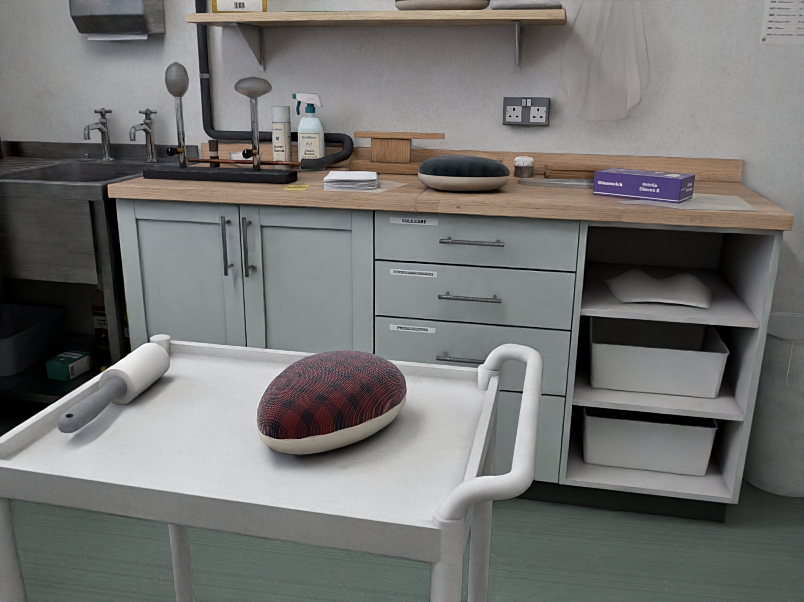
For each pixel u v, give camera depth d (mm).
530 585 1795
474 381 1033
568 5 2225
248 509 708
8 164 2580
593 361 2038
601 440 2097
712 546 1948
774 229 1719
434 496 758
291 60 2459
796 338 2299
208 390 1008
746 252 2002
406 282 1990
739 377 1980
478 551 1092
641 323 2269
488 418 884
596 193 1958
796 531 2013
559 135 2340
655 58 2214
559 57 2273
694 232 2315
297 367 881
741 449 1919
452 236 1925
